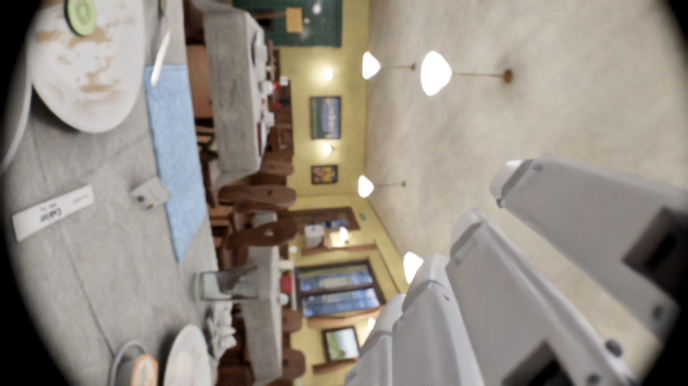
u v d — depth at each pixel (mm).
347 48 6537
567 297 1959
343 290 4608
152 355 333
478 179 2976
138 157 348
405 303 83
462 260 68
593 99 1720
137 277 324
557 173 53
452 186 3474
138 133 350
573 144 1892
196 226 547
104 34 258
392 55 5197
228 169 1656
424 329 59
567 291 1960
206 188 1851
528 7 2164
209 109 3614
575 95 1847
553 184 52
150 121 380
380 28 5759
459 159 3299
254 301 1986
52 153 202
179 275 454
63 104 193
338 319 3825
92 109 234
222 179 1633
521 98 2338
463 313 52
